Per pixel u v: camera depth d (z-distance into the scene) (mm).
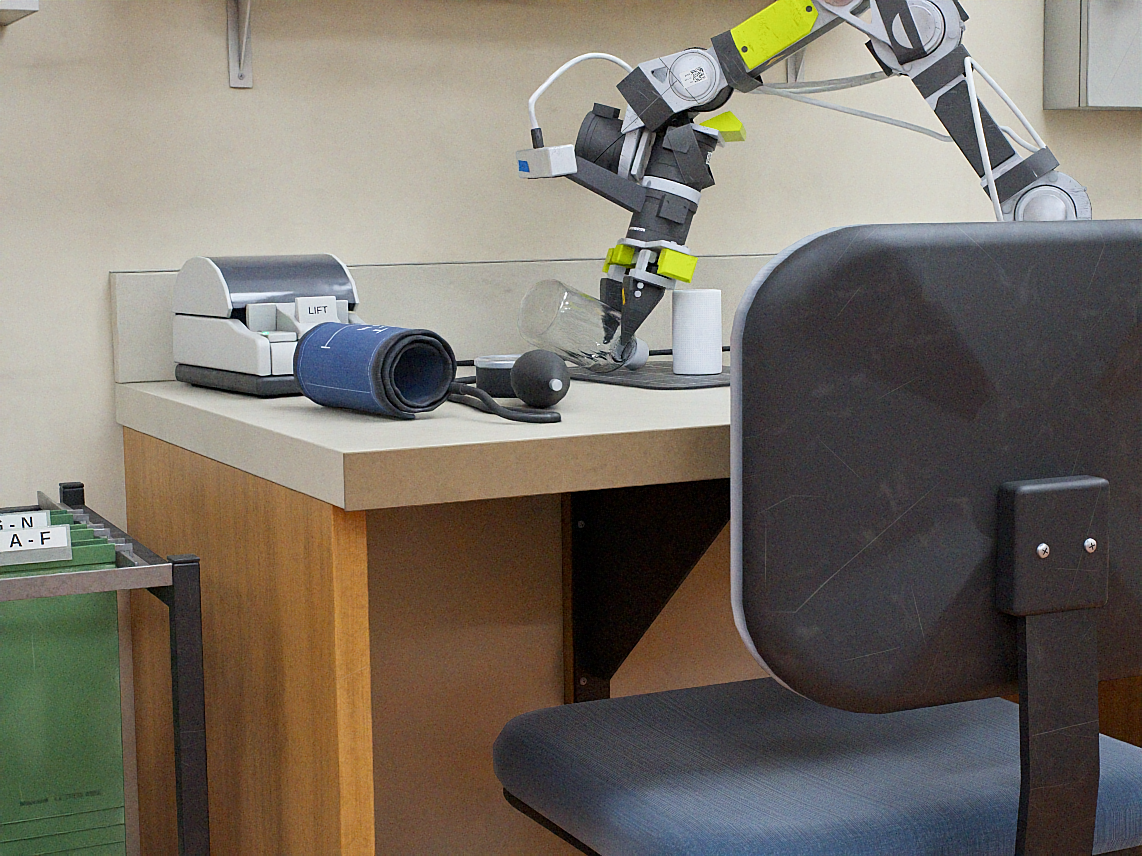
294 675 1345
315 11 1812
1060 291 1298
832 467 1264
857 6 1668
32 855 1355
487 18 1894
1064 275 1298
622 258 1750
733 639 2097
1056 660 1298
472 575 1944
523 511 1964
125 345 1737
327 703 1286
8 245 1703
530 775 1561
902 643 1279
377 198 1859
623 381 1658
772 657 1280
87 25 1716
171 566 1306
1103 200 2280
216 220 1787
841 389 1259
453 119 1887
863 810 1392
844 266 1240
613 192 1717
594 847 1465
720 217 2039
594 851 1486
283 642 1363
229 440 1442
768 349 1255
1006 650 1310
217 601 1506
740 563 1290
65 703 1352
